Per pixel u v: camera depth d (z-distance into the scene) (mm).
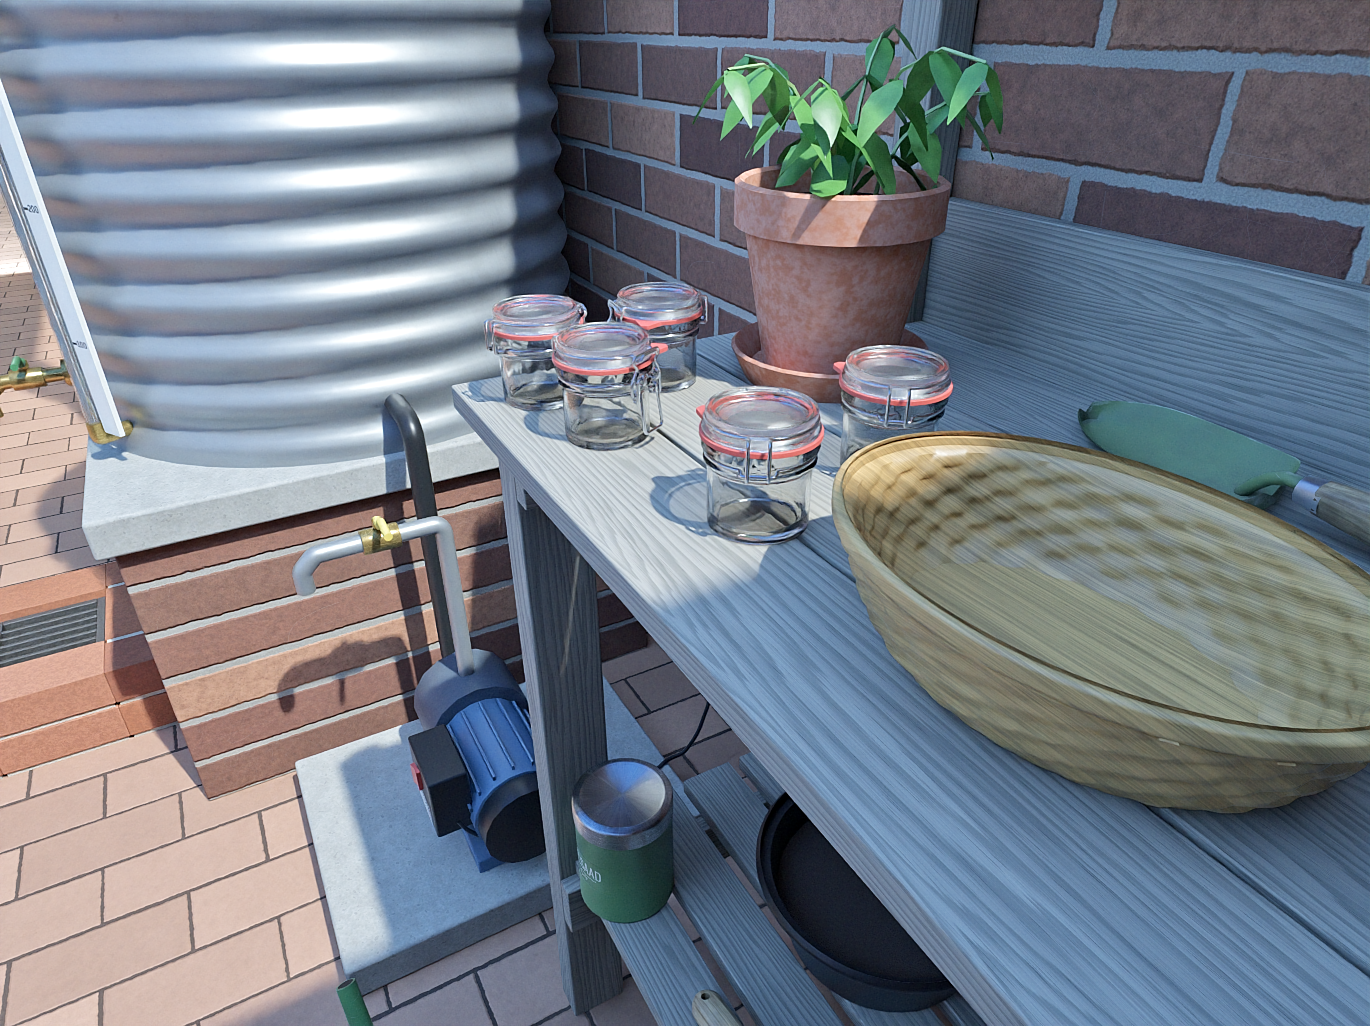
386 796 1390
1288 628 395
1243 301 626
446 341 1329
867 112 623
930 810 348
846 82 952
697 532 536
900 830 340
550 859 1029
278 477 1283
